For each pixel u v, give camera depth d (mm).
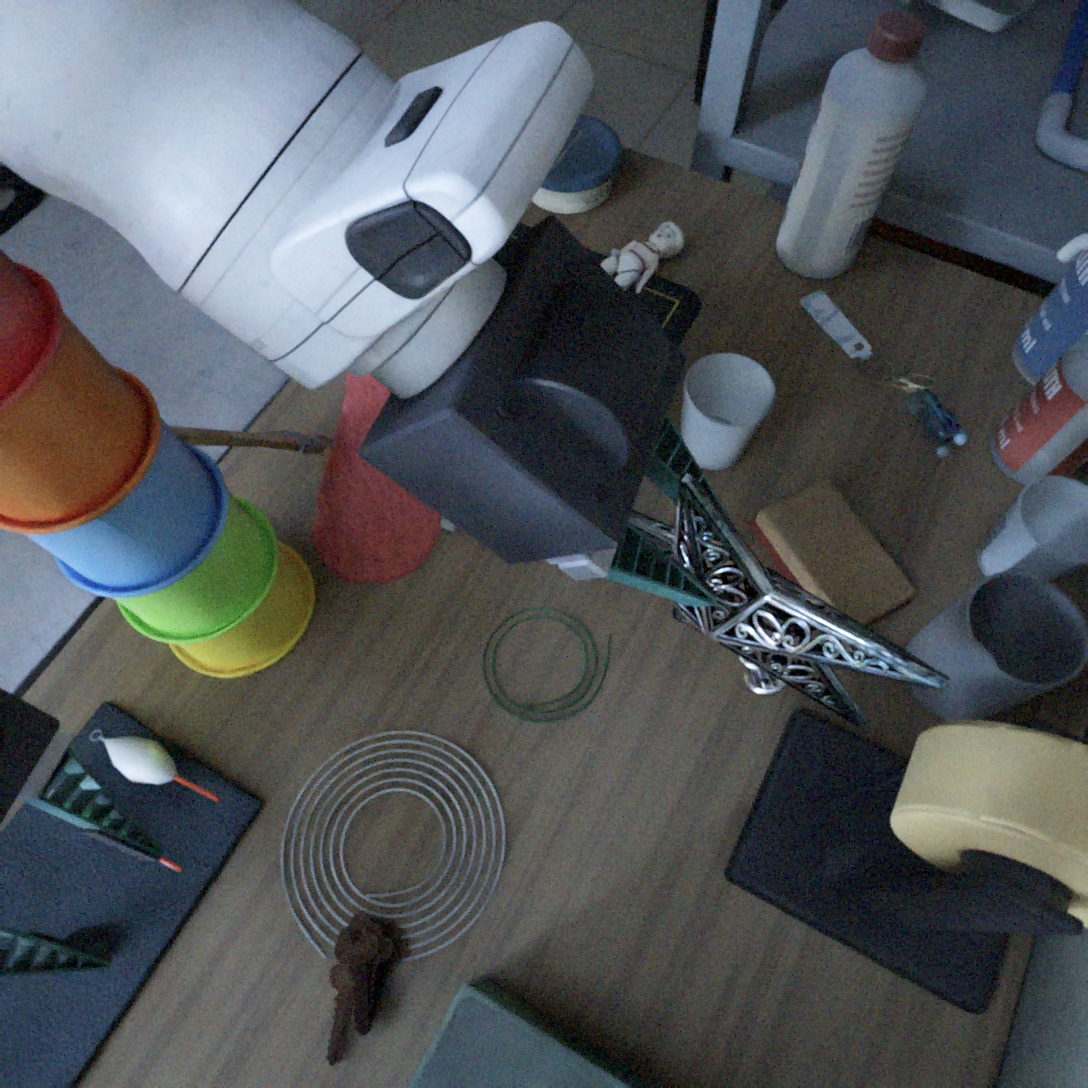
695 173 696
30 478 283
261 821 452
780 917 427
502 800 457
